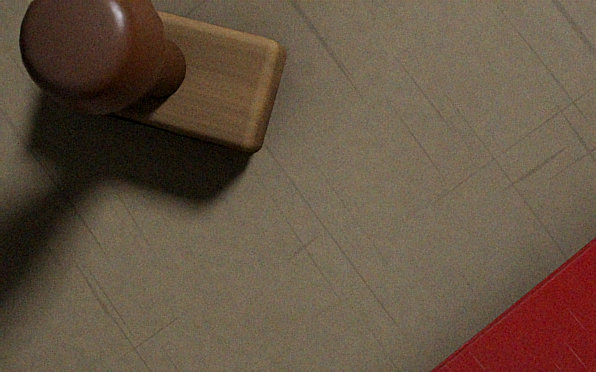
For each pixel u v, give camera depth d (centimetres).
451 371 24.1
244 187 26.5
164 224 26.9
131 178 27.1
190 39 25.0
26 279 27.7
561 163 24.8
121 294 27.1
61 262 27.5
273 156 26.3
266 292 26.3
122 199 27.2
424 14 25.6
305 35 26.2
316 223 26.1
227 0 26.7
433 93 25.5
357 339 25.8
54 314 27.5
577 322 23.5
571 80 24.8
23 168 27.8
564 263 24.6
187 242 26.8
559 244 24.8
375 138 25.8
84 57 19.9
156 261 26.9
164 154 27.0
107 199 27.3
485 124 25.2
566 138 24.8
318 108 26.1
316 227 26.1
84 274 27.4
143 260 27.0
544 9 25.0
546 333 23.7
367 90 25.9
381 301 25.7
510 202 25.0
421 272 25.5
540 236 24.9
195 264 26.7
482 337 24.0
